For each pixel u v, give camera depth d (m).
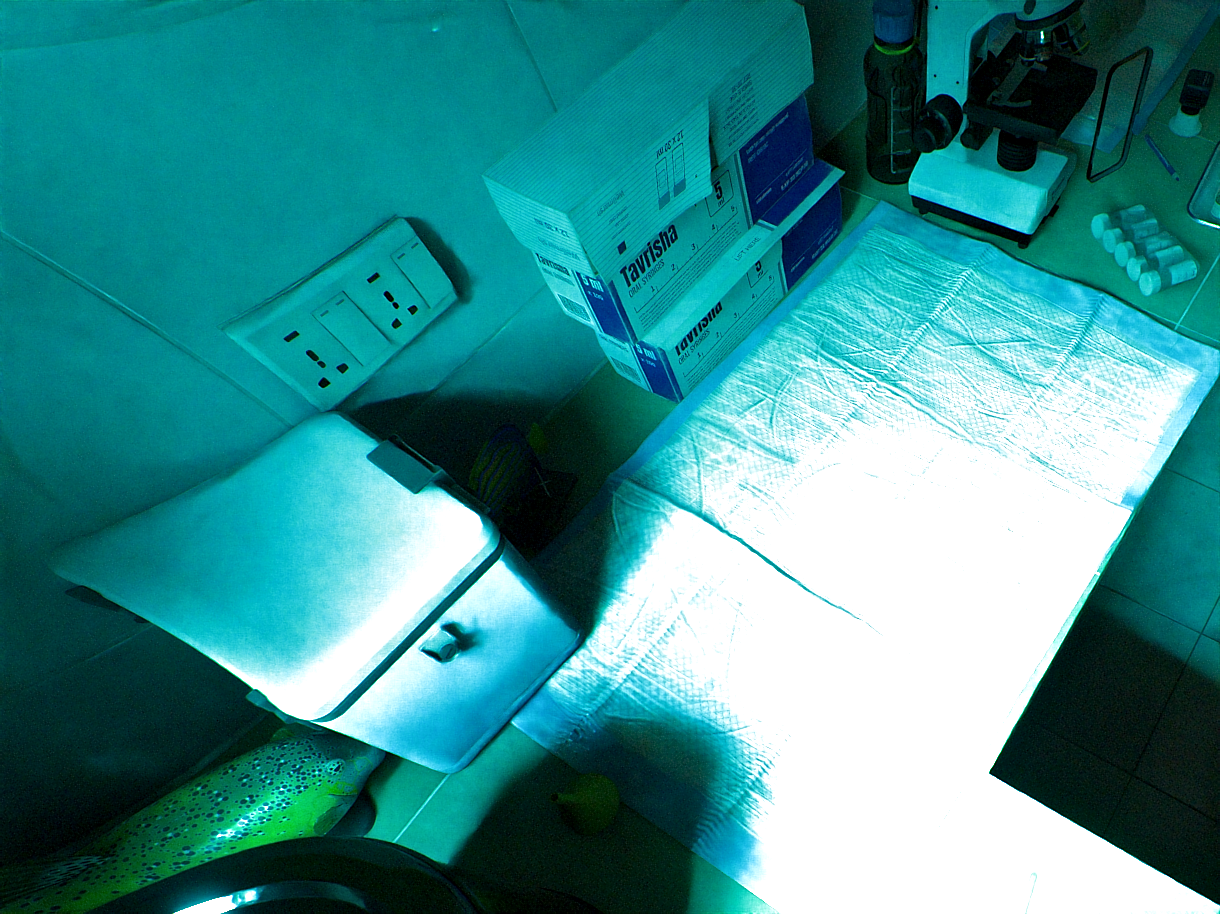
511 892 0.557
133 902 0.449
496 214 0.759
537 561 0.862
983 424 0.944
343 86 0.630
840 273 1.044
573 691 0.802
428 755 0.705
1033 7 0.833
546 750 0.780
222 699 0.756
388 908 0.445
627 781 0.765
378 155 0.657
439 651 0.636
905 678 0.810
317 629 0.591
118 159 0.574
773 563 0.859
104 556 0.612
